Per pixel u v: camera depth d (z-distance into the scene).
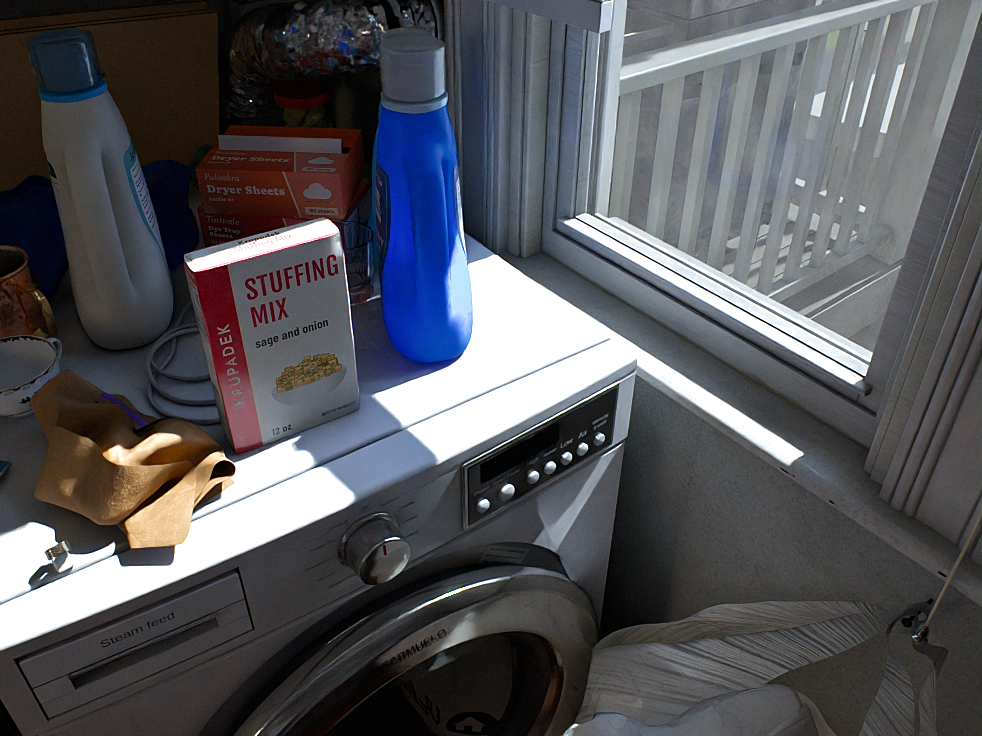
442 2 1.160
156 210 1.210
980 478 0.792
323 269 0.792
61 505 0.775
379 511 0.838
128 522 0.759
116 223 0.957
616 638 1.159
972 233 0.729
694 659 1.014
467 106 1.198
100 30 1.146
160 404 0.912
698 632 1.171
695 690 0.990
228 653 0.824
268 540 0.774
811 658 0.936
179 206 1.220
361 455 0.854
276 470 0.836
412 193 0.864
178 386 0.935
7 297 0.930
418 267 0.894
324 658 0.852
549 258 1.261
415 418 0.899
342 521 0.815
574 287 1.201
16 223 1.203
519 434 0.911
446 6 1.141
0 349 0.908
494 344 0.999
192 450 0.819
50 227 1.184
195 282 0.736
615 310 1.157
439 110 0.874
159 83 1.246
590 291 1.193
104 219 0.896
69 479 0.770
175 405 0.911
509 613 0.964
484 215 1.259
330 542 0.820
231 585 0.777
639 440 1.201
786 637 0.970
